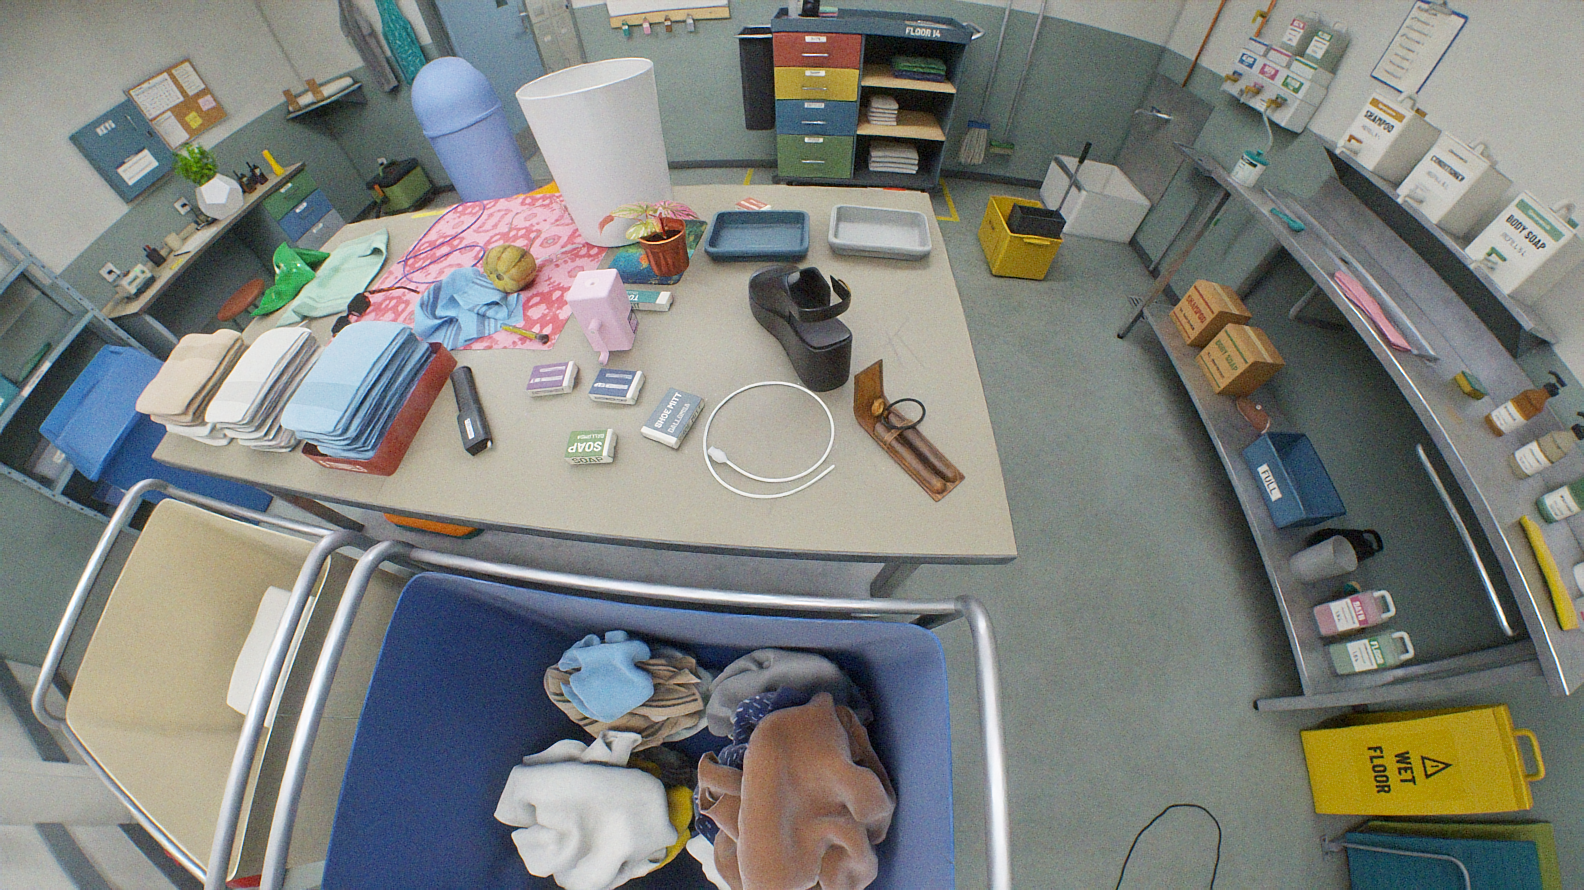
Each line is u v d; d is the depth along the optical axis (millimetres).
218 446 527
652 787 602
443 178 2752
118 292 1091
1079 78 2081
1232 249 1614
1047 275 2134
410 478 508
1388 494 919
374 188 2367
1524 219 392
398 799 381
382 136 2386
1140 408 1634
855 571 1034
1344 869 621
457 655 536
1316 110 1061
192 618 523
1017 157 2574
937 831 360
